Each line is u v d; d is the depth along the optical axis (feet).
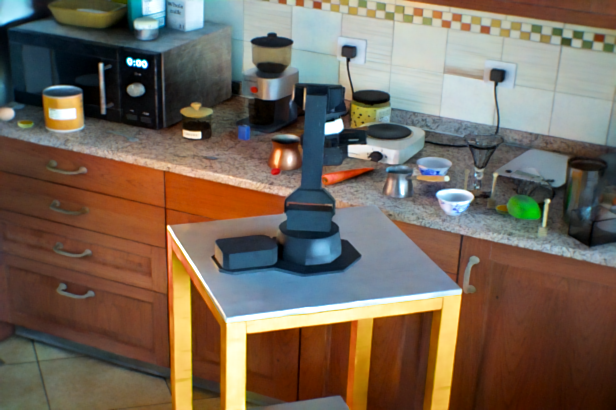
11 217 12.246
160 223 11.408
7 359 12.891
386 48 11.699
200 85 11.913
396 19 11.514
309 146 8.815
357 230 9.619
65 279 12.307
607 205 10.086
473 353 10.506
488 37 11.192
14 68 11.955
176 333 10.008
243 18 12.259
